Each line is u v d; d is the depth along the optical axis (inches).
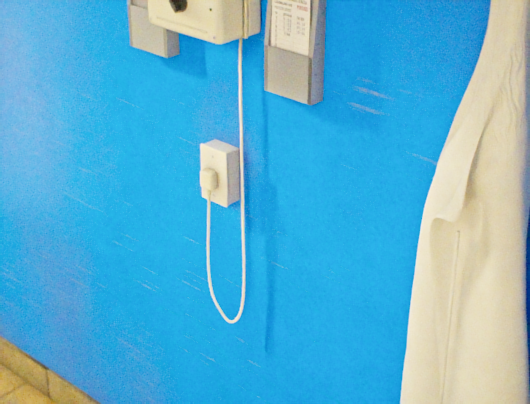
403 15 59.36
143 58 77.94
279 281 75.78
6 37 90.58
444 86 59.06
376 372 71.74
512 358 57.79
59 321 102.25
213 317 83.37
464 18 56.54
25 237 101.12
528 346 61.43
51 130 90.82
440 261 58.74
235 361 83.33
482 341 58.43
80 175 90.08
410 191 63.65
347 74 63.95
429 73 59.48
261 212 74.48
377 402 72.77
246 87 70.92
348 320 71.90
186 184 79.68
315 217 70.59
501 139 53.39
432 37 58.46
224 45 71.02
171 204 82.02
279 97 68.96
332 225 69.67
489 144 53.94
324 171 68.39
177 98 76.73
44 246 99.08
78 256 95.22
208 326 84.32
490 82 53.76
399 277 66.92
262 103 70.34
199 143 76.76
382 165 64.53
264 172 72.70
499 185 54.05
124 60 79.71
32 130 93.09
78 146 88.66
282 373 79.44
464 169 56.12
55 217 95.68
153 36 74.08
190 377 88.92
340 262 70.40
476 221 56.81
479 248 57.21
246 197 75.09
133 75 79.58
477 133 54.97
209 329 84.37
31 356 109.28
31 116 92.35
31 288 103.99
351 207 67.78
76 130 87.99
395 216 65.28
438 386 62.28
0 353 113.41
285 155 70.54
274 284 76.32
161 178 81.74
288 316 76.47
